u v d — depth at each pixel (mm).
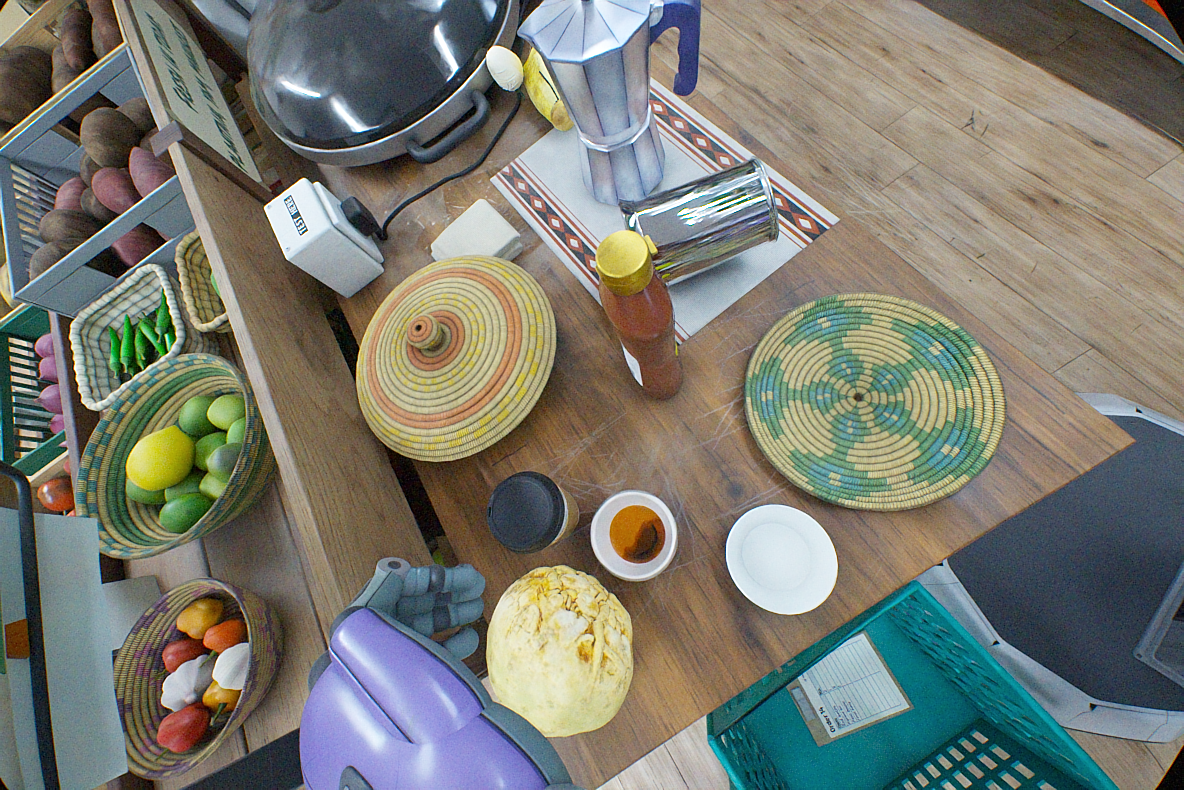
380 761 127
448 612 226
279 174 731
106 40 794
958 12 1420
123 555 507
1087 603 769
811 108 1455
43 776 312
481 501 484
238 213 609
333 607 352
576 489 462
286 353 498
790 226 484
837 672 973
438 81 563
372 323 479
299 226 533
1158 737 739
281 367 474
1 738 240
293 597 531
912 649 957
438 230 611
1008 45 1349
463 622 229
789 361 439
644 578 369
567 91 415
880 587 374
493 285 447
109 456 581
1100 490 806
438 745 121
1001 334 1137
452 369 423
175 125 602
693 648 395
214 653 499
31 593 363
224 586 485
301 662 505
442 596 214
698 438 446
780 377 436
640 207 407
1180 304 1067
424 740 123
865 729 940
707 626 397
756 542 403
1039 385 388
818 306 439
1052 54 1308
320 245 533
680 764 1051
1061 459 370
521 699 317
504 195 598
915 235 1258
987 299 1167
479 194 611
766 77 1533
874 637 977
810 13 1562
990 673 676
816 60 1502
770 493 415
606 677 321
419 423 423
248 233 598
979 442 376
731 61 1589
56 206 765
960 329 399
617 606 372
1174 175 1144
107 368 672
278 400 436
